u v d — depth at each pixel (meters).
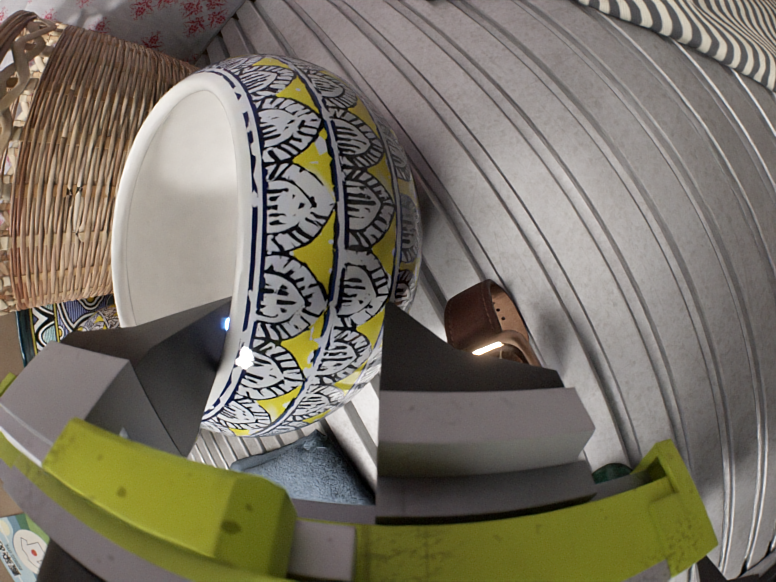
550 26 0.151
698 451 0.115
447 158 0.187
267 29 0.260
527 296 0.171
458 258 0.189
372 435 0.227
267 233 0.088
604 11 0.116
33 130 0.097
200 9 0.258
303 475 0.220
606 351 0.150
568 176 0.161
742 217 0.098
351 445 0.238
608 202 0.144
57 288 0.172
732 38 0.059
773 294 0.092
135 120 0.170
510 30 0.155
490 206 0.177
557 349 0.164
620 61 0.125
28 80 0.077
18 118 0.165
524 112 0.161
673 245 0.128
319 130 0.094
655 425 0.133
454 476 0.050
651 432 0.135
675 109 0.113
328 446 0.232
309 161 0.091
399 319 0.097
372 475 0.231
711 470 0.107
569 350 0.161
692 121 0.113
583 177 0.150
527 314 0.172
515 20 0.152
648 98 0.121
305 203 0.090
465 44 0.171
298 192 0.090
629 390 0.143
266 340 0.095
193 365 0.085
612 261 0.155
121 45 0.151
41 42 0.075
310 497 0.221
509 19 0.154
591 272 0.152
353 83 0.217
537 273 0.167
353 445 0.237
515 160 0.167
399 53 0.195
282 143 0.089
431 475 0.051
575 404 0.051
